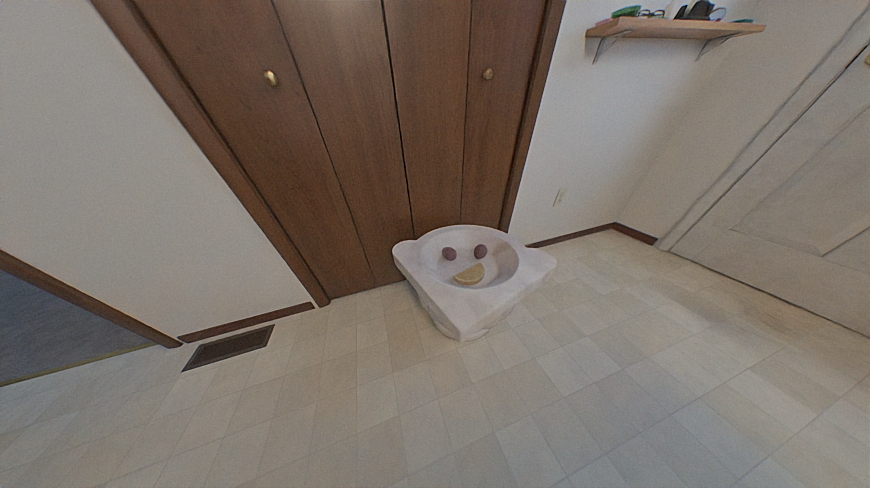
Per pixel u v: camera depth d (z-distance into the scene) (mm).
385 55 584
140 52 444
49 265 627
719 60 950
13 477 621
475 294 576
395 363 819
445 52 622
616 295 1040
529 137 861
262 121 587
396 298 1105
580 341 852
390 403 709
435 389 735
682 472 548
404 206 899
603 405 672
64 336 1037
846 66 721
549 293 1074
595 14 679
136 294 758
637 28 659
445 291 592
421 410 687
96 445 671
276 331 979
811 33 763
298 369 824
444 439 624
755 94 899
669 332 865
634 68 840
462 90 698
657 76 897
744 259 1034
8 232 557
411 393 729
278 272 888
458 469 572
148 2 425
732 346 807
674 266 1193
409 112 687
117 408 755
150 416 727
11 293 1349
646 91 926
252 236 761
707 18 734
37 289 1367
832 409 638
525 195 1080
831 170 791
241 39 489
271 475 587
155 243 678
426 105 690
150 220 637
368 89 617
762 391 684
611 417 647
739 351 790
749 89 909
